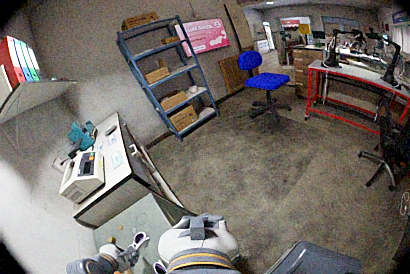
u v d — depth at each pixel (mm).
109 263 121
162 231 367
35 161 299
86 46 835
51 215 221
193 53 1369
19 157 189
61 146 614
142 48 1267
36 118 410
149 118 1746
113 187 448
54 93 591
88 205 385
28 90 204
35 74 228
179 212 614
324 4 2224
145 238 343
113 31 936
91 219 410
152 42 1295
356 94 1009
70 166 483
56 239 150
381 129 490
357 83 917
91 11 590
